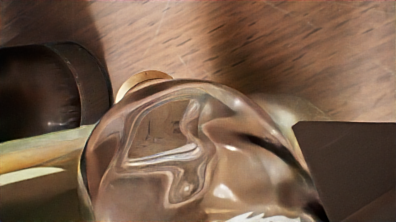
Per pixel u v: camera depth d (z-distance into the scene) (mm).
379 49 365
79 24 460
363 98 372
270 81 398
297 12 385
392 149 91
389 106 366
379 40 364
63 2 465
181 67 426
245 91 406
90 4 454
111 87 453
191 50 421
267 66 397
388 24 361
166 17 427
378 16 363
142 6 434
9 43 493
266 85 399
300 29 385
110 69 452
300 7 384
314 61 383
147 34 435
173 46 427
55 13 469
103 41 452
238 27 404
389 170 85
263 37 397
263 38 397
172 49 427
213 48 413
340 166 96
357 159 95
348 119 378
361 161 93
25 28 484
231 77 410
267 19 394
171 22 425
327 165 100
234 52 407
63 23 467
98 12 452
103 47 453
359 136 102
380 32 364
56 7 468
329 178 95
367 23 366
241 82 407
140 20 436
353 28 370
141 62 440
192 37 419
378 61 366
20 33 487
